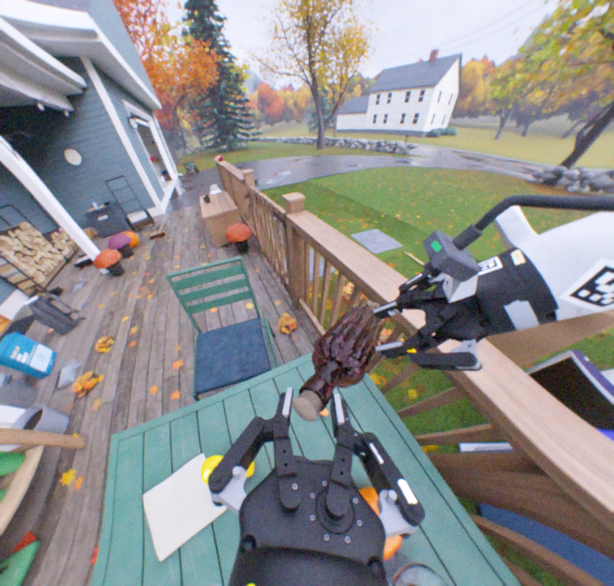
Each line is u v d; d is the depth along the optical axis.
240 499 0.092
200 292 0.928
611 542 0.220
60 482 0.869
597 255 0.085
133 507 0.365
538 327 0.712
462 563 0.268
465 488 0.452
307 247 1.152
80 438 1.011
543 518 0.322
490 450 0.694
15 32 1.442
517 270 0.119
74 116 2.532
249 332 1.003
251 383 0.579
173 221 3.817
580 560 0.411
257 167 7.850
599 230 0.087
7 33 1.368
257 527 0.076
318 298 1.804
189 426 0.499
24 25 1.740
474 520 0.516
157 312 1.868
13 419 0.986
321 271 2.111
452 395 0.493
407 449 0.420
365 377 0.561
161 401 1.227
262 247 2.199
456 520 0.310
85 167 3.071
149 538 0.326
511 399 0.299
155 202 4.074
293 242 1.174
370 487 0.340
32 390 1.244
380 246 2.396
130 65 3.192
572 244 0.094
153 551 0.311
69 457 0.965
